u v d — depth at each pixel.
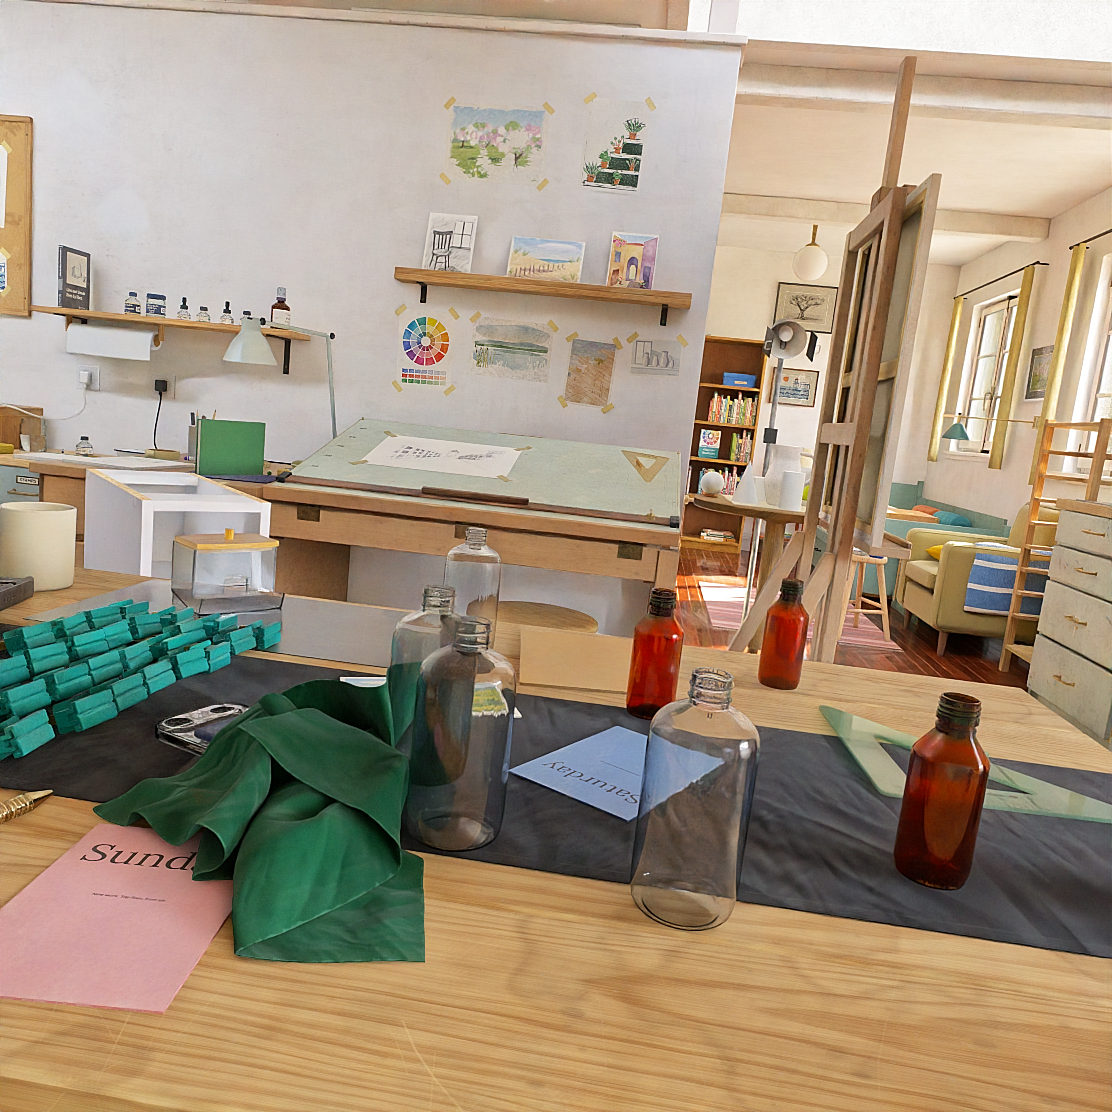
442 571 3.021
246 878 0.436
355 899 0.456
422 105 2.806
